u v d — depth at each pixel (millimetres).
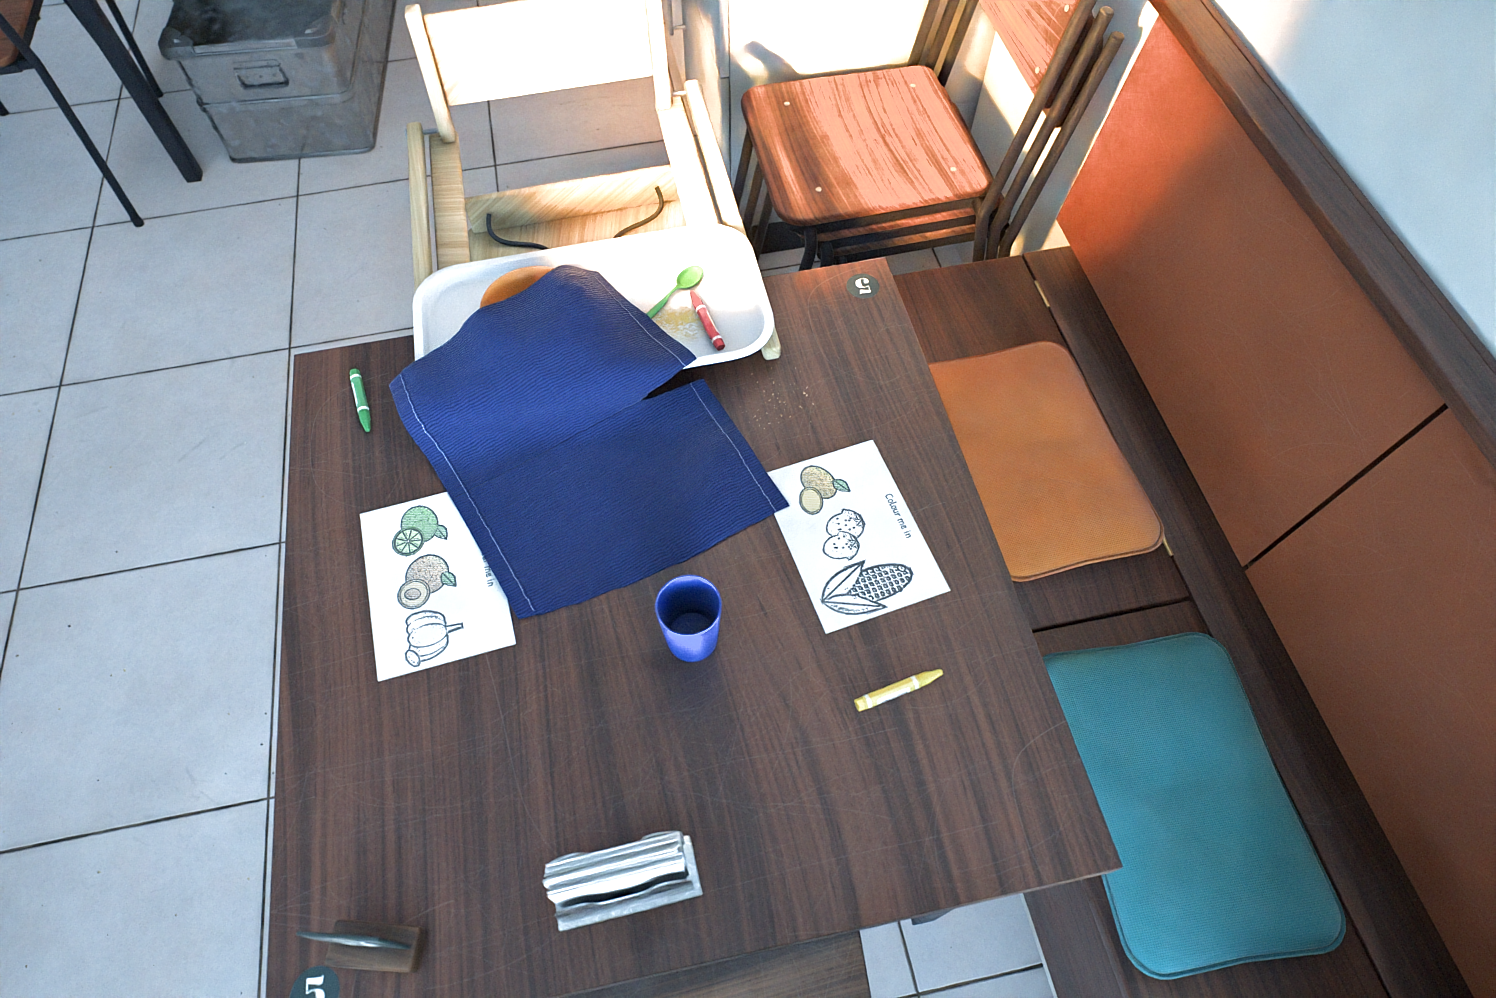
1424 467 993
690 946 856
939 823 906
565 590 1037
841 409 1159
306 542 1078
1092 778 1176
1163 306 1370
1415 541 1012
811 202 1640
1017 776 927
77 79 2726
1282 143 1100
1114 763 1180
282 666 1002
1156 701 1218
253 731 1726
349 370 1206
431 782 936
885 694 961
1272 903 1095
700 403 1163
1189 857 1121
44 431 2083
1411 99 986
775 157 1701
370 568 1058
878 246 1713
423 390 1110
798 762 939
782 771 935
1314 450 1132
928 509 1084
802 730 956
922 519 1078
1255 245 1181
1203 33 1210
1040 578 1363
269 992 843
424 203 1310
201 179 2492
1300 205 1074
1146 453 1469
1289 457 1172
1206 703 1216
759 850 897
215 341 2207
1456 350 938
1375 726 1092
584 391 1114
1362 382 1054
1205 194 1256
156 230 2401
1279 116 1124
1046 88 1435
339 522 1091
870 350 1205
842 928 861
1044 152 1793
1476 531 943
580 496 1098
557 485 1107
